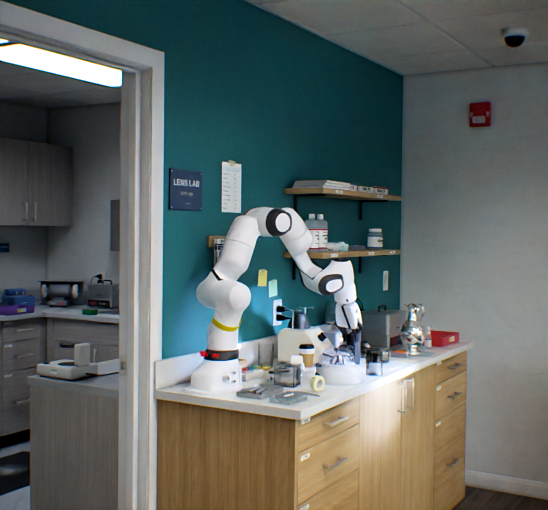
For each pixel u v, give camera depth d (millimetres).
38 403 3082
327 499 2739
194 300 3011
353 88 4204
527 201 4452
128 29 2656
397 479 3307
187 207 2948
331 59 3972
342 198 4063
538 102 4415
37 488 3091
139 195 2784
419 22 3586
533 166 4433
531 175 4439
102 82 5174
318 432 2669
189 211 2972
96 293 5771
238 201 3257
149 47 2752
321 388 2801
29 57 4435
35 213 5800
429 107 4734
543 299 4414
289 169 3625
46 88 5406
